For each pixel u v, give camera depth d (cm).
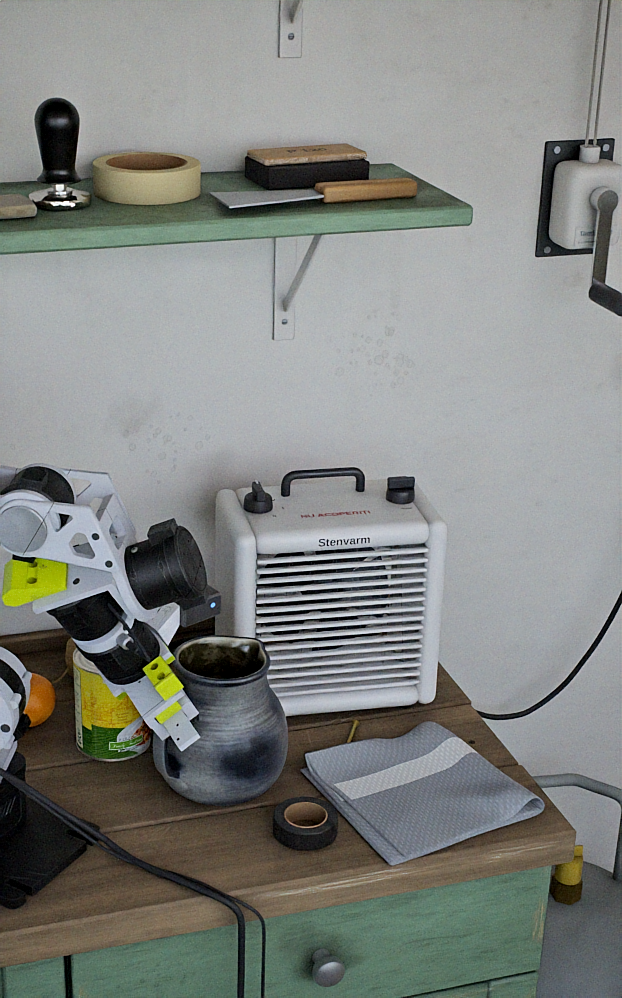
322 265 165.7
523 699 198.1
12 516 122.8
